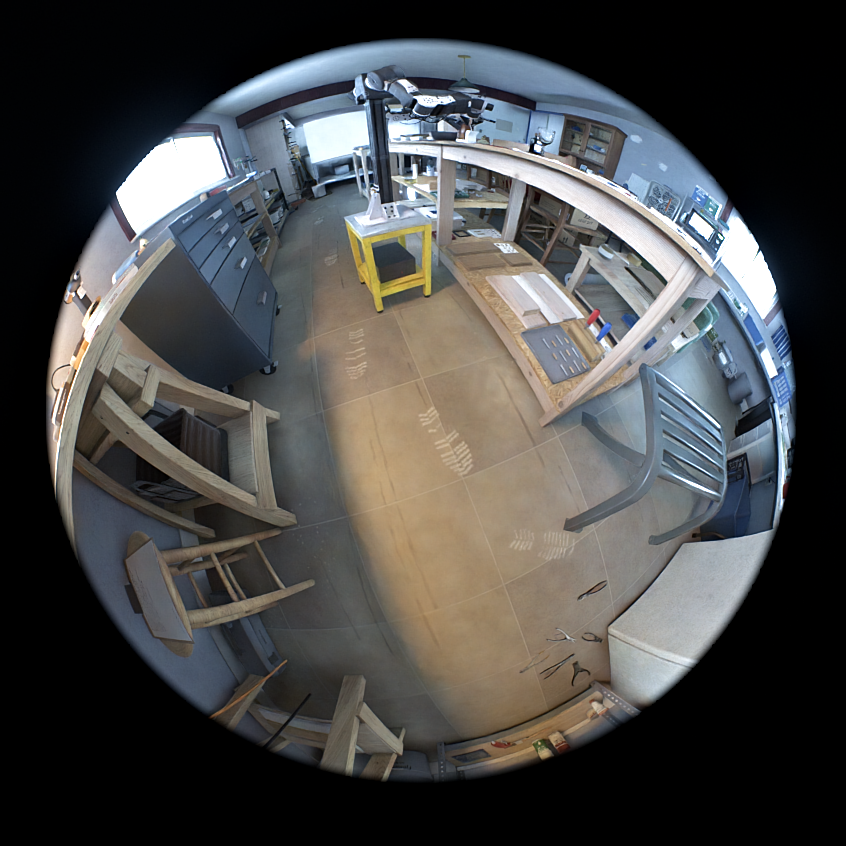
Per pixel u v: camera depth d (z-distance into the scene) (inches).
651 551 23.72
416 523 30.10
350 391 38.54
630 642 11.17
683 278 6.81
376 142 17.57
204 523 28.18
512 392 37.86
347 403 37.65
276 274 57.08
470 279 40.59
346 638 22.12
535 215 57.05
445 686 17.72
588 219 34.67
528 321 34.99
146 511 14.55
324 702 14.10
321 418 36.67
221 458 22.68
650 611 13.60
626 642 12.21
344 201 88.23
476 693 16.40
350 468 33.36
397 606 24.94
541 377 31.35
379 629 23.17
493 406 36.90
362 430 35.74
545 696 13.33
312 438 35.30
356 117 55.94
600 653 16.05
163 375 11.92
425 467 33.30
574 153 56.88
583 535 27.60
